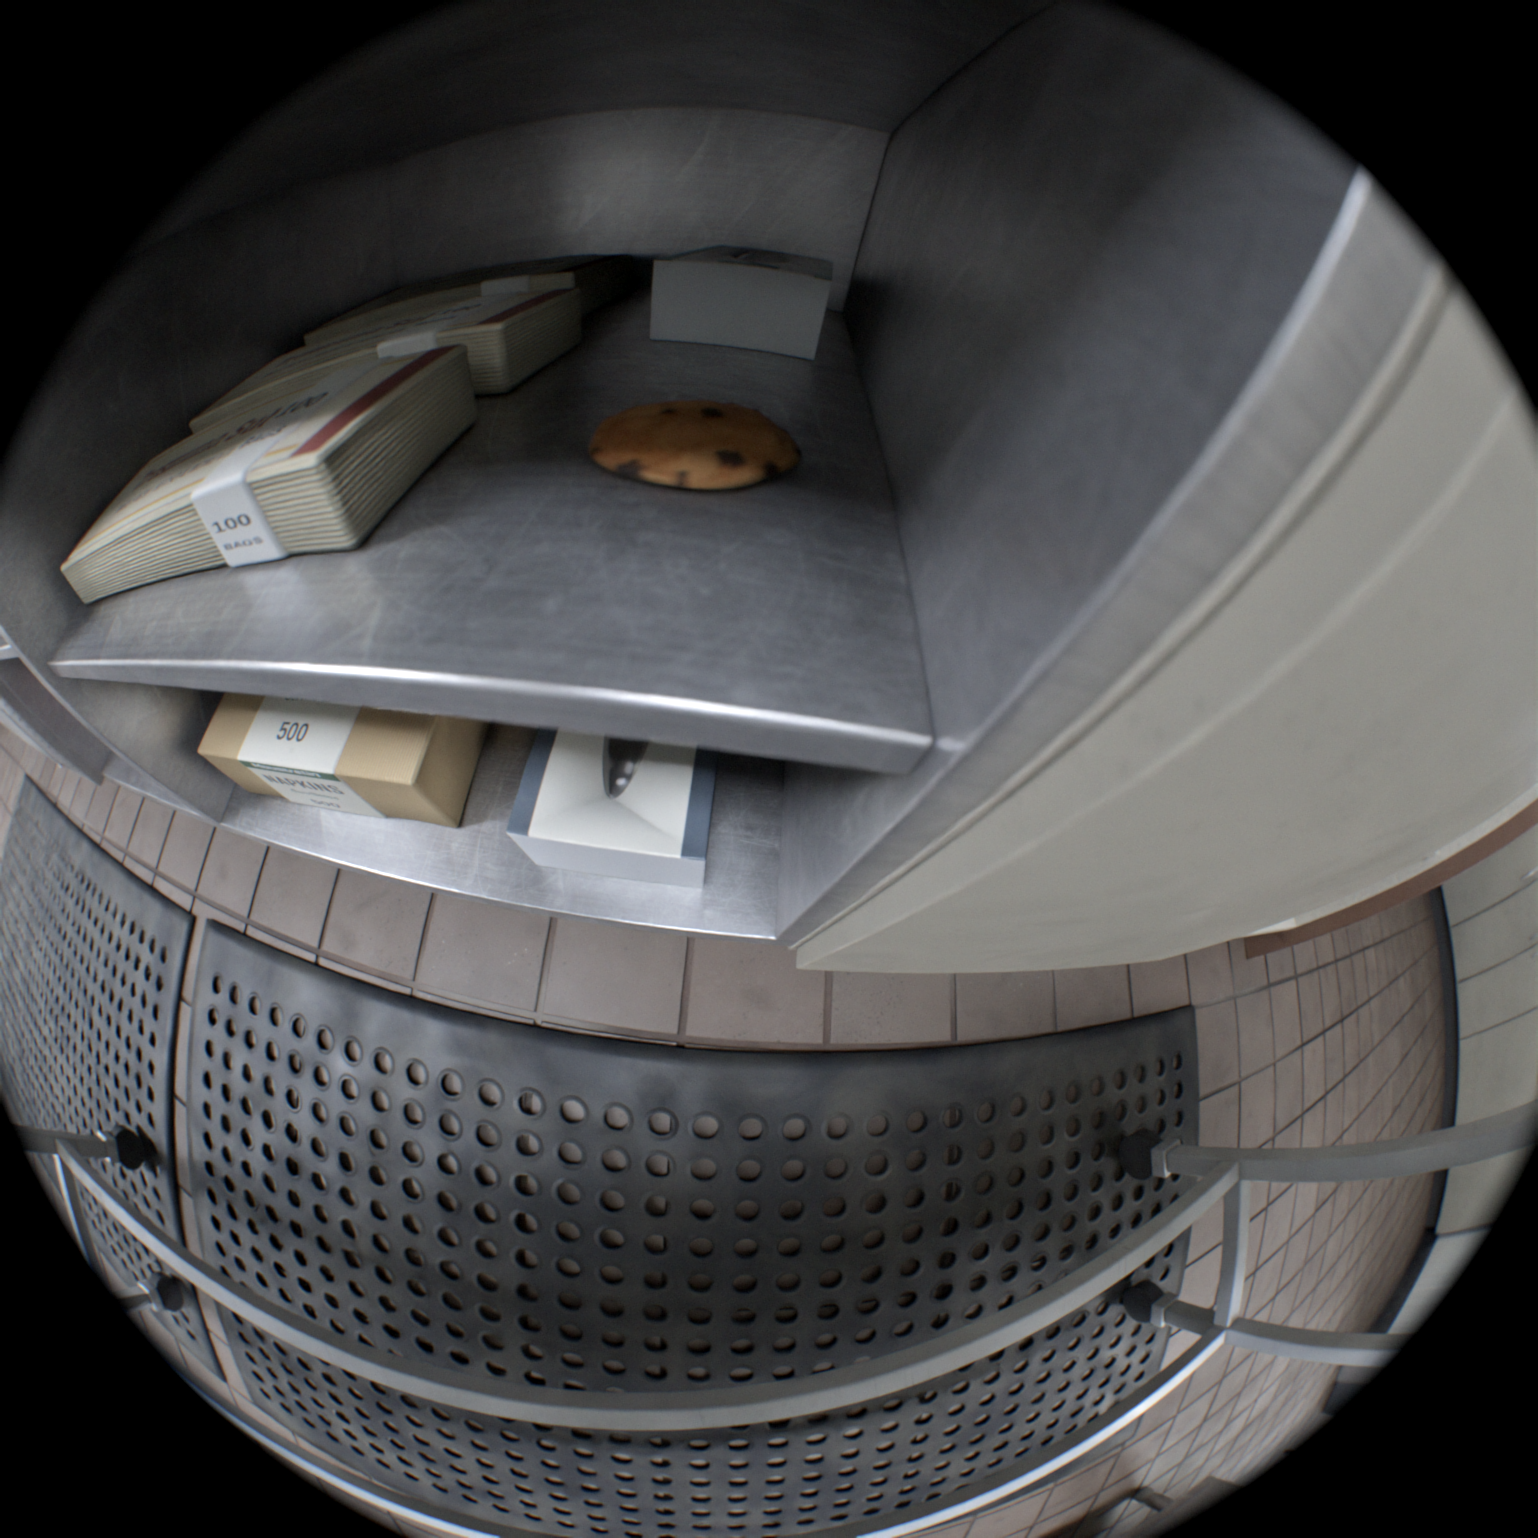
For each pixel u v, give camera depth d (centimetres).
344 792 29.9
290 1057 33.2
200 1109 23.0
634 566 14.2
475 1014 42.5
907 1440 21.2
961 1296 33.7
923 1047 49.6
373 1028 37.7
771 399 22.4
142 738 18.2
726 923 36.9
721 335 26.2
